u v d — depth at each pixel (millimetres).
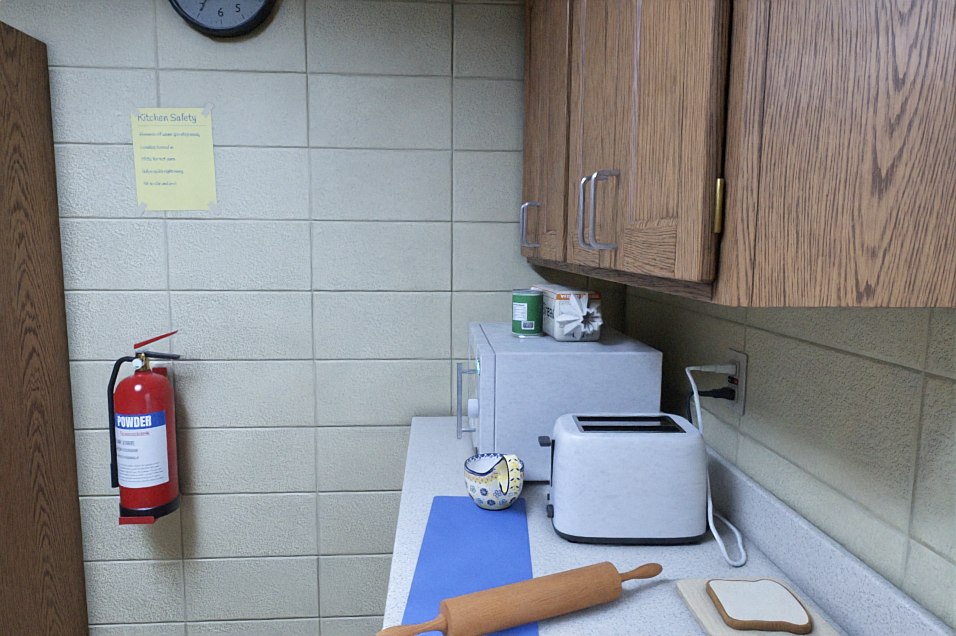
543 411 1249
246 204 1688
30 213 1542
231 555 1804
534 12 1524
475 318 1768
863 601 763
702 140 538
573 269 1139
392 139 1693
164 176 1664
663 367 1492
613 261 810
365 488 1807
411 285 1744
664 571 943
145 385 1581
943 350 666
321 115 1673
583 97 1010
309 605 1838
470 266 1749
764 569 951
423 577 918
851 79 512
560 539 1042
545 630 797
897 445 733
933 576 680
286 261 1713
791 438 952
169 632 1820
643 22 717
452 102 1691
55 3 1596
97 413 1729
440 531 1065
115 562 1784
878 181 524
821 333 878
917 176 526
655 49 677
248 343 1734
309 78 1659
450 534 1054
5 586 1454
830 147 518
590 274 1014
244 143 1668
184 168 1665
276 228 1701
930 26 511
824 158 518
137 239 1680
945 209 531
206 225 1688
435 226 1729
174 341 1719
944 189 528
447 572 932
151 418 1585
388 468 1804
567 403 1250
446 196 1721
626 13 755
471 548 1006
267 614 1833
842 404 833
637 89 736
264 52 1644
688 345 1343
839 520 839
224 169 1673
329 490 1800
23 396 1517
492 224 1739
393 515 1822
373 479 1805
